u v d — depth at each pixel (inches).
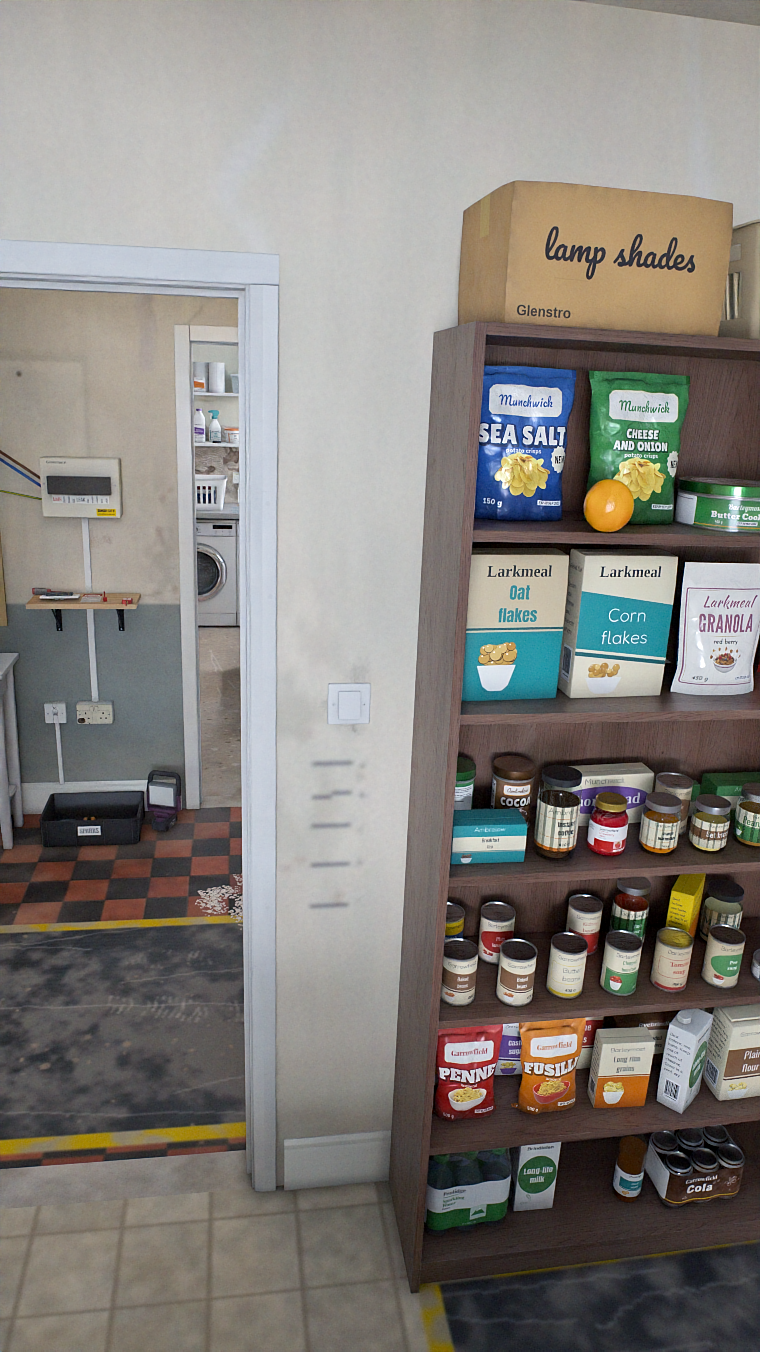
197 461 287.51
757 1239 81.69
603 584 62.22
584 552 62.36
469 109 60.19
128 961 118.46
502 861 66.22
